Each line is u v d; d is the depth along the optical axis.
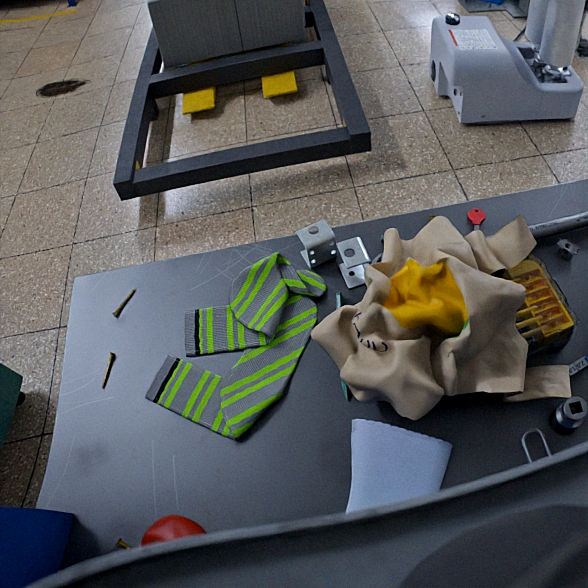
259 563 0.160
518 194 0.743
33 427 1.300
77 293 0.621
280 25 2.259
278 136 2.183
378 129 2.206
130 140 1.896
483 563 0.141
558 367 0.537
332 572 0.158
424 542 0.167
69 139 2.231
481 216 0.709
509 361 0.500
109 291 0.626
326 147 1.897
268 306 0.600
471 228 0.701
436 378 0.482
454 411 0.531
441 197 1.944
